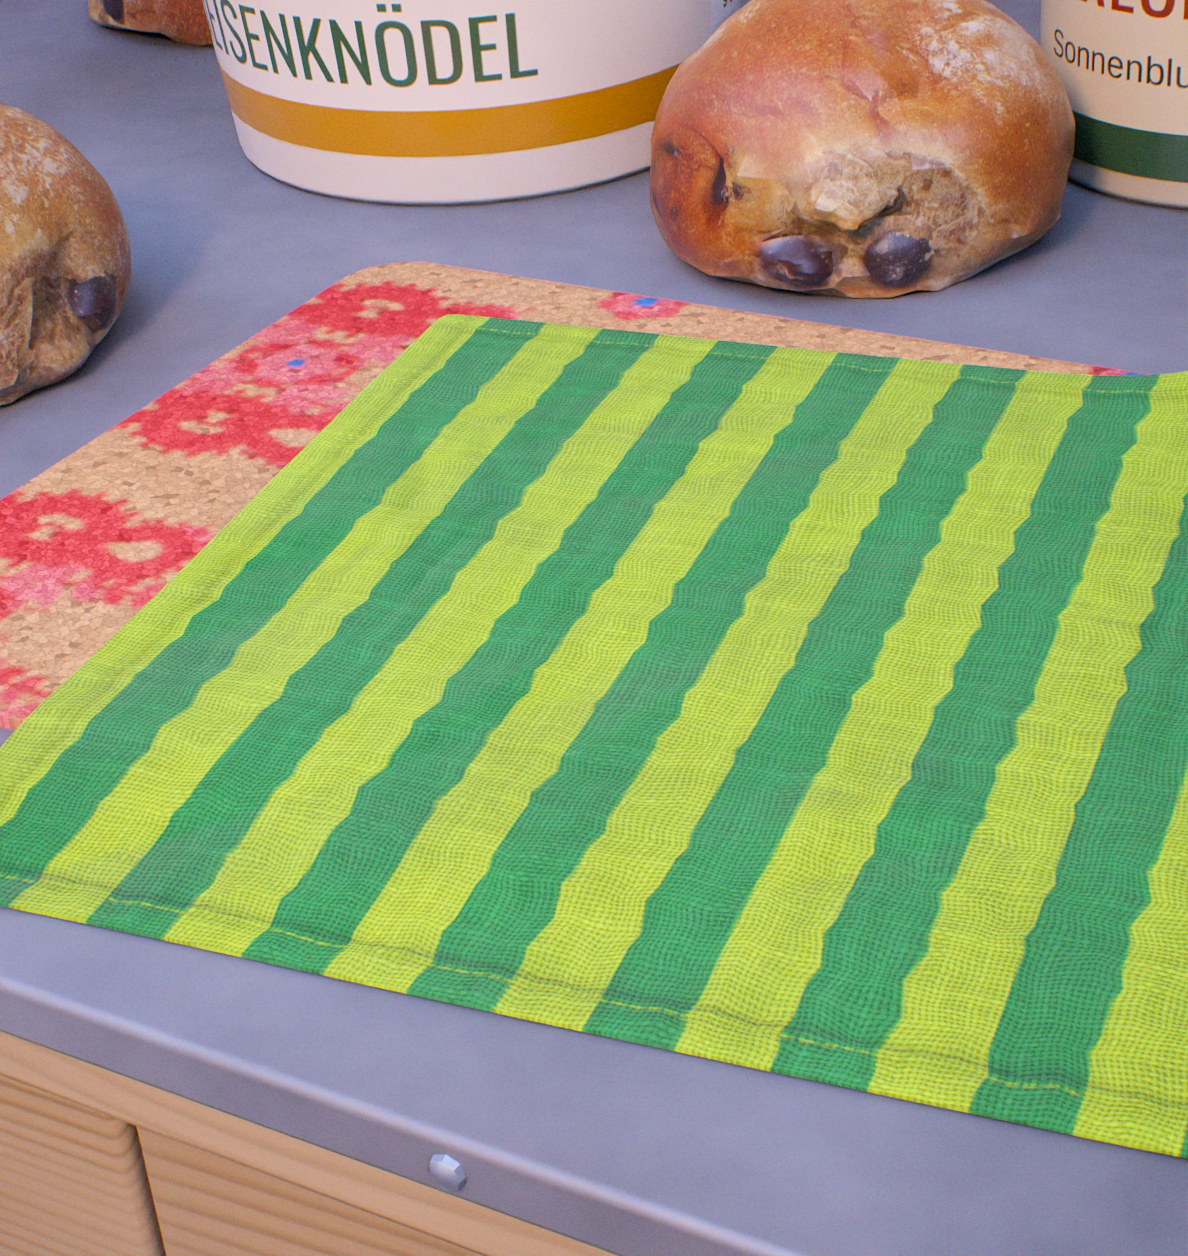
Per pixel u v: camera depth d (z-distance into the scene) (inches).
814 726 15.67
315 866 14.88
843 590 17.13
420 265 23.11
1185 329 20.80
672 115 22.21
